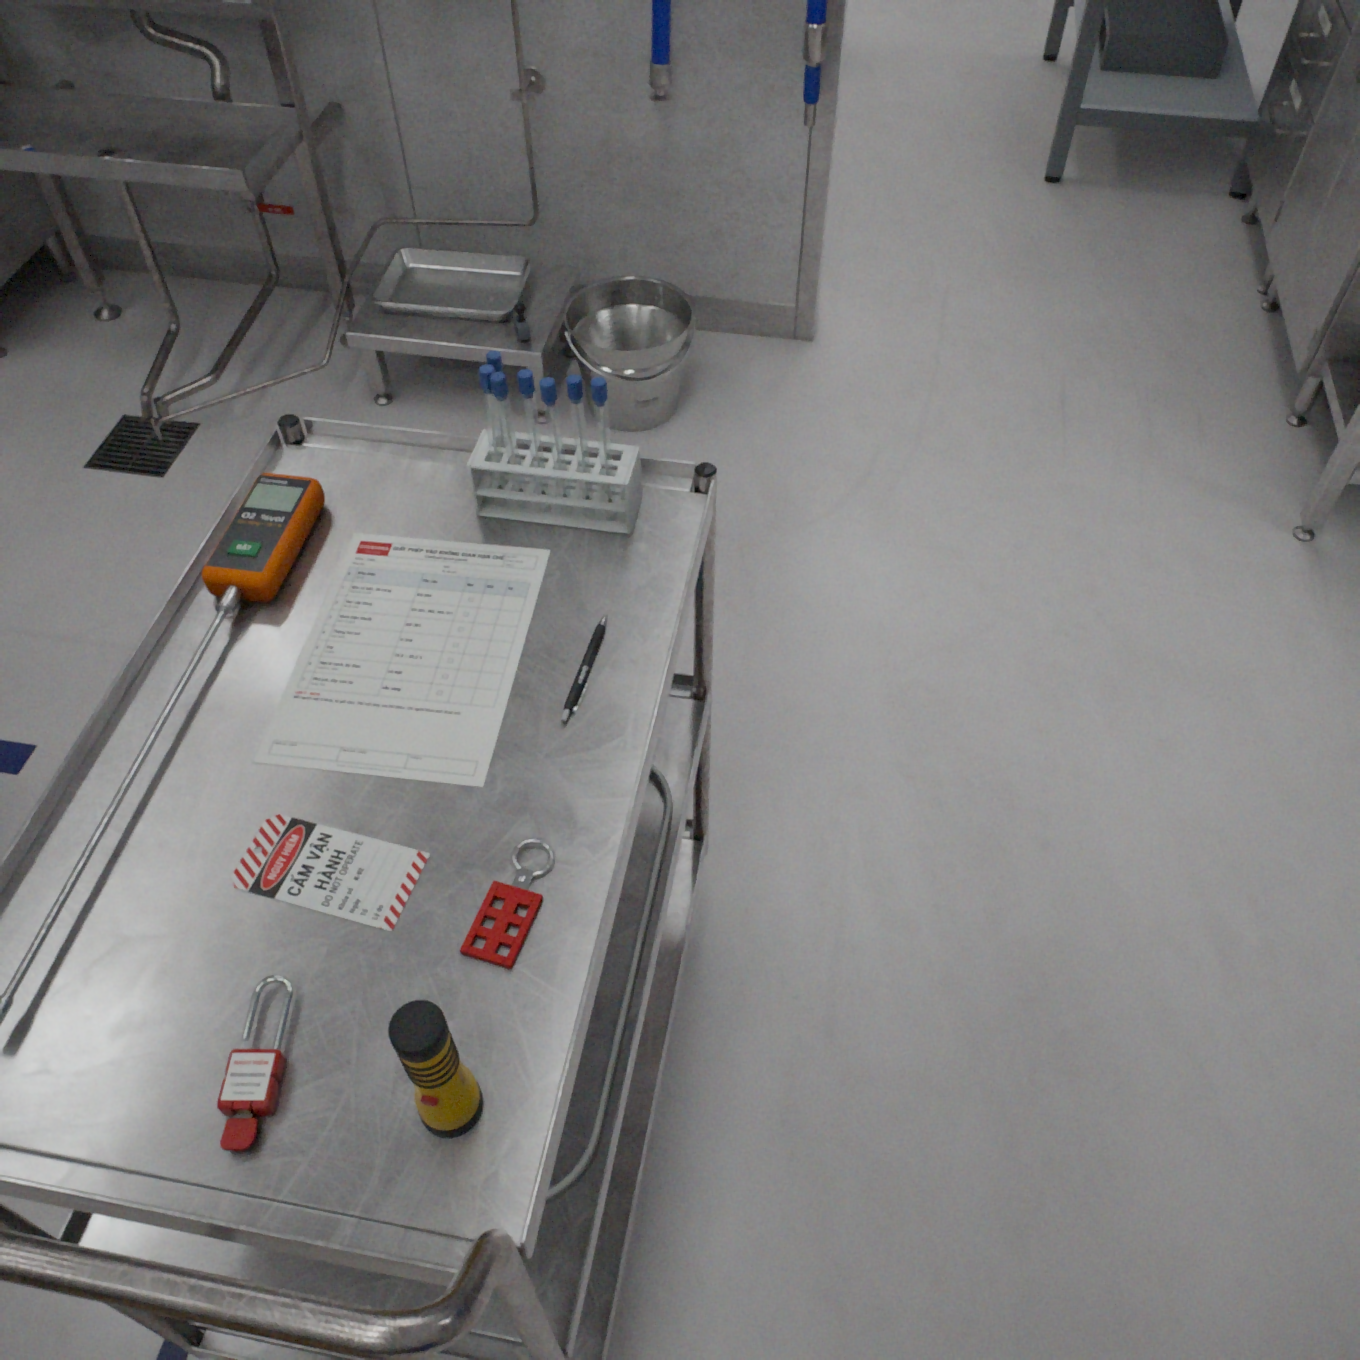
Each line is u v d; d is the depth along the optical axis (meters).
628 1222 1.449
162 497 2.638
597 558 1.207
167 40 2.545
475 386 2.890
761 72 2.515
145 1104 0.854
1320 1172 1.702
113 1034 0.888
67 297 3.145
